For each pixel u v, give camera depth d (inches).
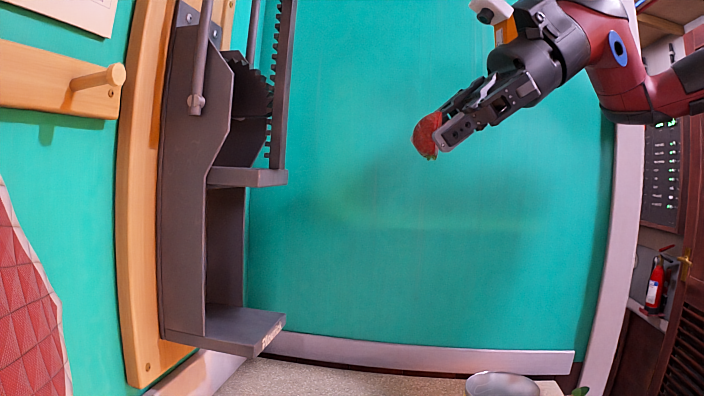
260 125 17.57
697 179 46.16
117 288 13.45
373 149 24.69
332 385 22.80
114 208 13.30
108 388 12.76
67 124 10.54
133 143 12.91
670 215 56.08
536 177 23.20
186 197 14.33
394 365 25.33
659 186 60.33
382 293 25.32
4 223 7.14
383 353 25.38
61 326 9.74
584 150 22.51
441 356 24.79
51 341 8.48
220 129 13.91
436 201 24.34
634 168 21.50
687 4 42.39
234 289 18.40
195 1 15.30
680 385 47.31
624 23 15.75
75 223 11.33
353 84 24.55
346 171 25.06
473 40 23.10
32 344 7.44
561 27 15.18
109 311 13.13
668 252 59.24
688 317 46.20
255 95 15.35
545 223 23.32
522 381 14.99
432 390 22.44
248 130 17.67
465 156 23.83
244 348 14.46
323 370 24.67
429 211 24.45
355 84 24.53
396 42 23.89
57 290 10.53
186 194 14.32
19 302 7.36
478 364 24.44
